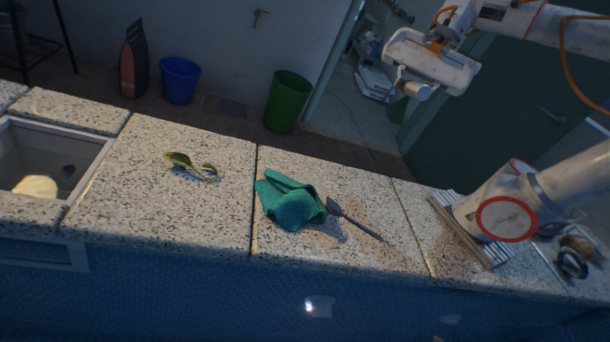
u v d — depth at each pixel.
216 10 1.992
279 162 0.815
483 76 2.164
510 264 0.871
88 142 0.682
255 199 0.694
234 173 0.720
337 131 2.753
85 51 2.110
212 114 2.222
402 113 3.259
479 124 2.138
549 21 0.626
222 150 0.764
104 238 0.511
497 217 0.668
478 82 2.196
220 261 0.636
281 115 2.222
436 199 0.933
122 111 0.732
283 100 2.133
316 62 2.292
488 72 2.131
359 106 3.376
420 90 0.598
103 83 2.016
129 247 0.536
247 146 0.814
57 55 2.050
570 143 1.904
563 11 0.614
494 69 2.090
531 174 0.648
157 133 0.722
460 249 0.834
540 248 1.001
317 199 0.713
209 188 0.657
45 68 1.912
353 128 2.920
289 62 2.276
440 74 0.625
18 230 0.479
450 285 0.751
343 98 3.372
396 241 0.759
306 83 2.301
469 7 0.615
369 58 3.948
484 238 0.836
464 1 0.615
